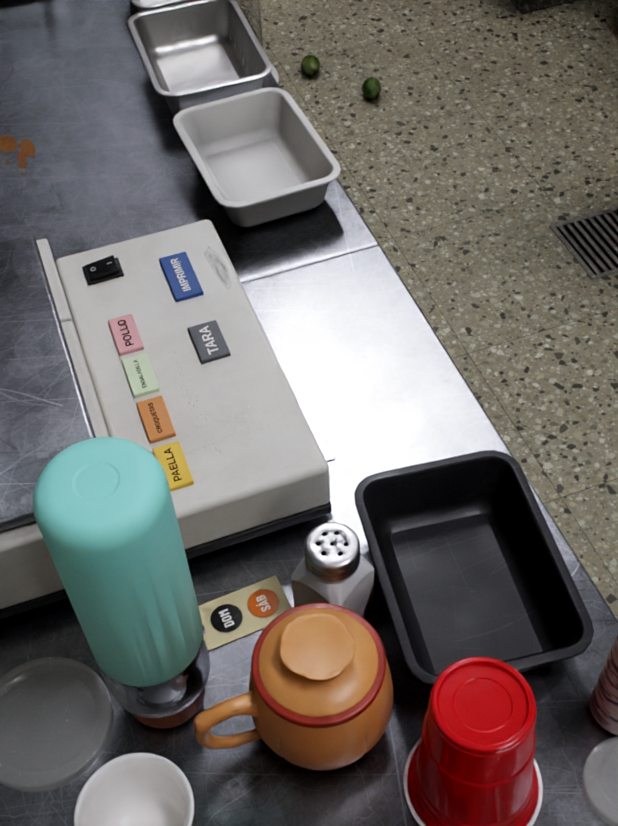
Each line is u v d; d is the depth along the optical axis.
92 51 1.380
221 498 0.816
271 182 1.184
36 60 1.372
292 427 0.857
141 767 0.705
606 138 2.697
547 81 2.873
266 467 0.832
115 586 0.598
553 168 2.629
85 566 0.582
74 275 0.988
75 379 0.847
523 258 2.422
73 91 1.322
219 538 0.853
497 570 0.849
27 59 1.375
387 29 3.081
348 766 0.752
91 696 0.788
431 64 2.953
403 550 0.865
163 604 0.634
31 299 0.909
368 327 1.032
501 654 0.801
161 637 0.656
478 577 0.845
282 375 0.895
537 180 2.601
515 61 2.943
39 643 0.826
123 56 1.369
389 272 1.081
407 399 0.970
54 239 1.140
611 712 0.735
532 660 0.743
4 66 1.367
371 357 1.006
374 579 0.849
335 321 1.040
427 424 0.950
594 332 2.262
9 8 1.462
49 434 0.810
